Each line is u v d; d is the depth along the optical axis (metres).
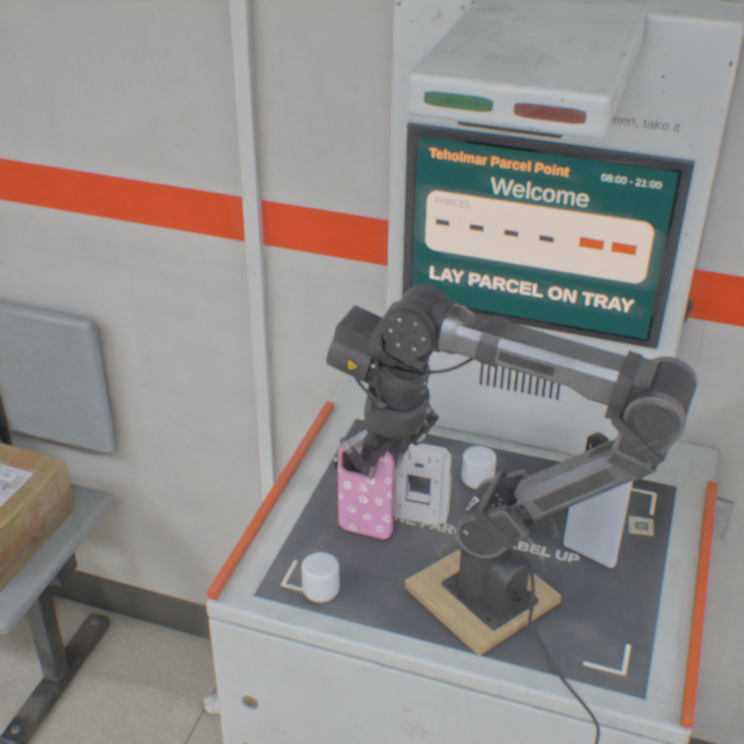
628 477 1.134
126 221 1.751
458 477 1.552
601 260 1.395
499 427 1.612
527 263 1.433
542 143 1.334
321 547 1.429
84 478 2.152
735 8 1.234
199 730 2.122
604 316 1.439
